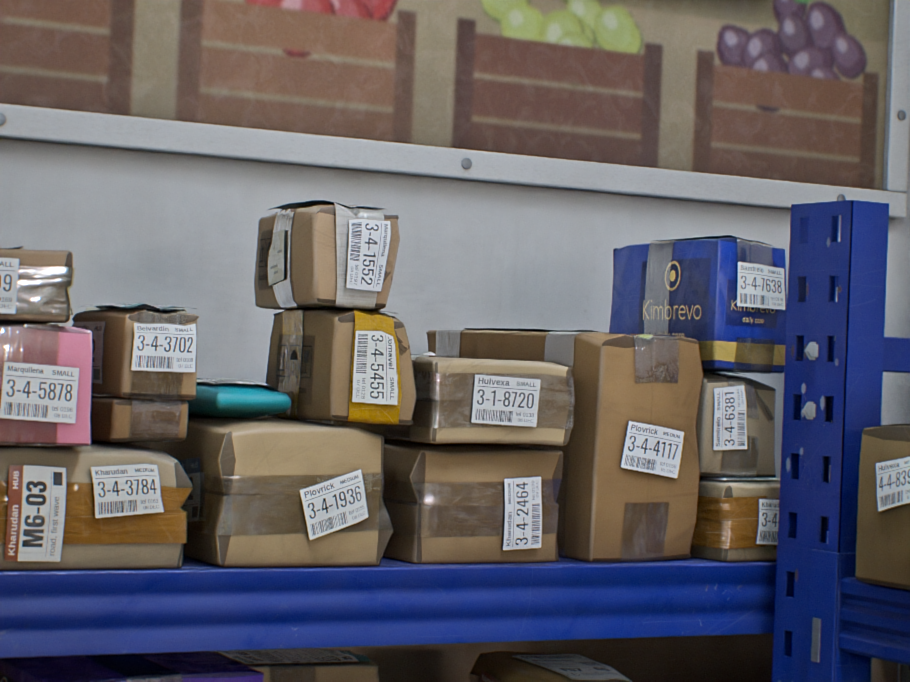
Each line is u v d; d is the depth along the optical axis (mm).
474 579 1665
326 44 2101
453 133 2172
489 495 1694
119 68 1996
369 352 1618
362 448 1627
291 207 1721
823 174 2406
